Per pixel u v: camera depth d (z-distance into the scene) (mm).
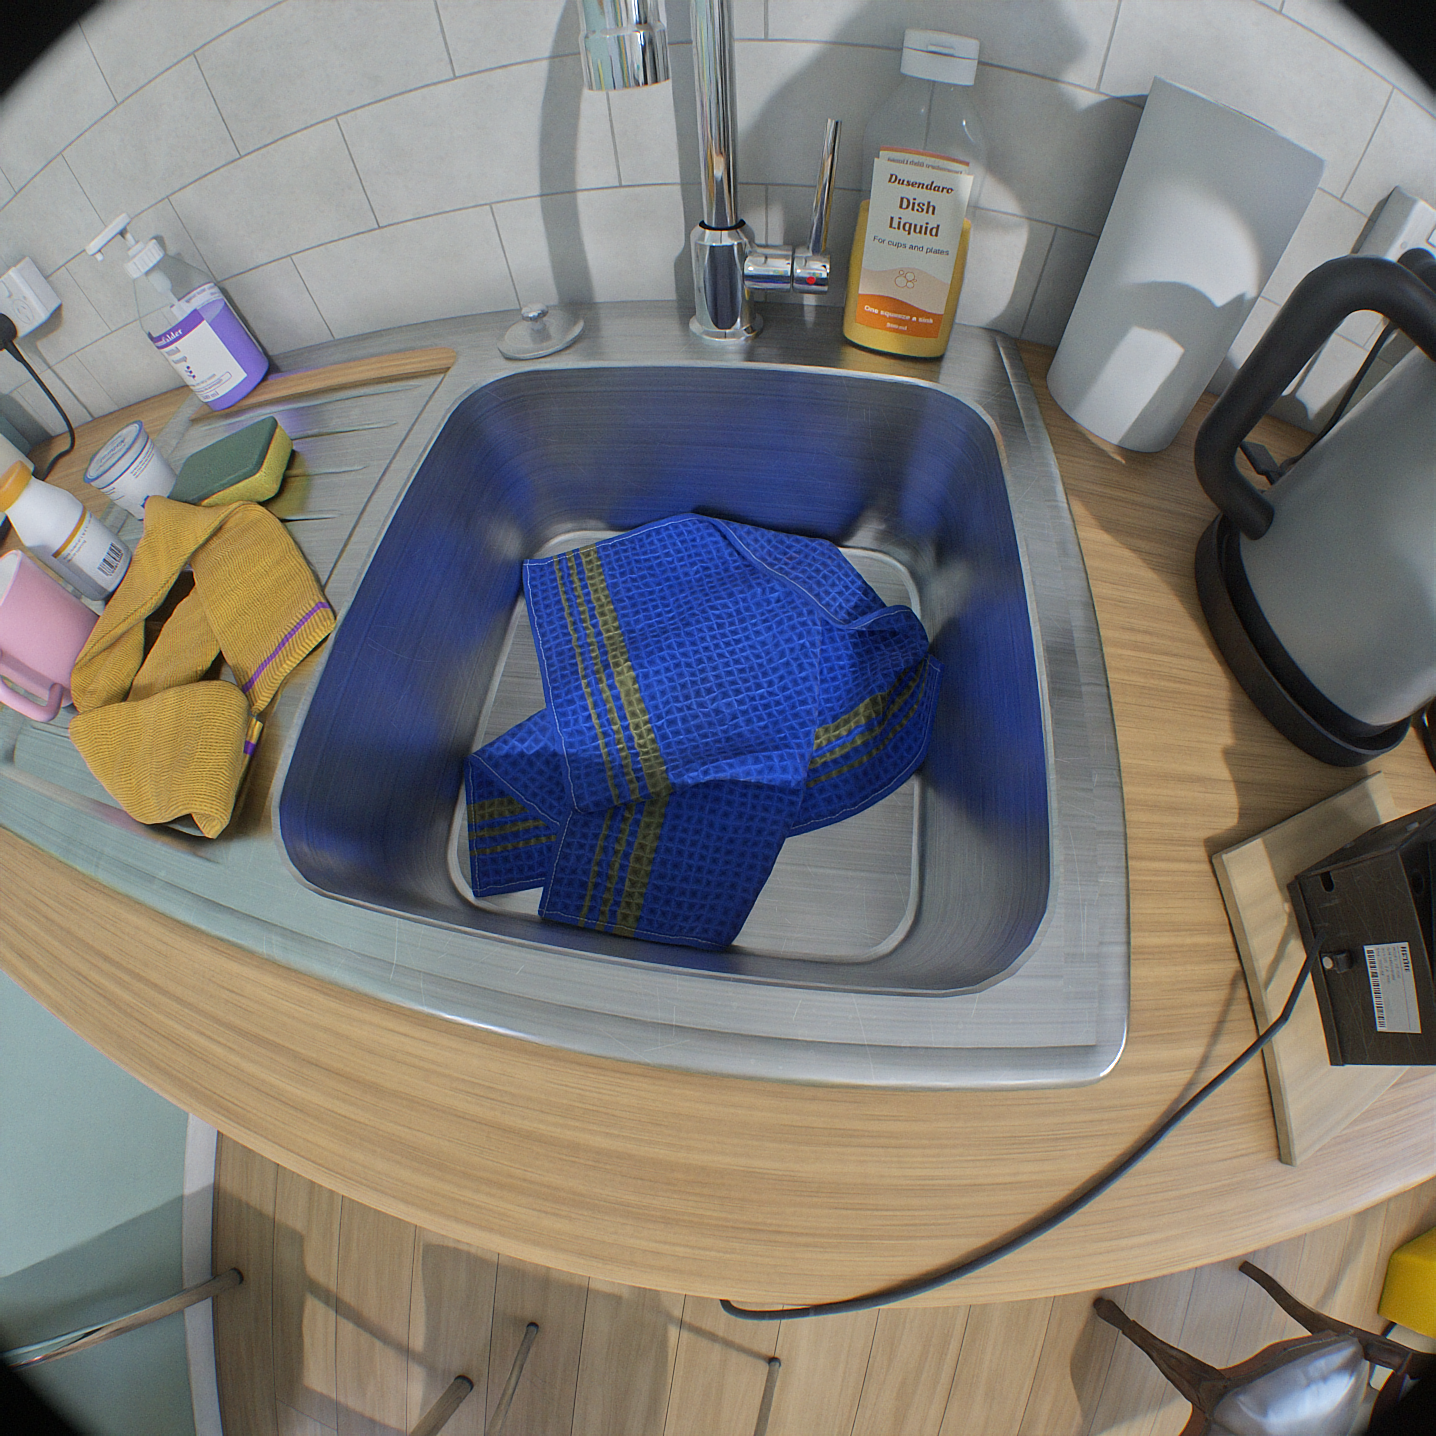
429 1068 203
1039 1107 187
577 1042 204
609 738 432
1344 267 112
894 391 356
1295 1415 254
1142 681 256
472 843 410
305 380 403
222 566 299
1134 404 293
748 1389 703
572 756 423
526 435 419
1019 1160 179
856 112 244
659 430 413
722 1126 193
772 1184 183
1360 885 159
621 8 88
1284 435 342
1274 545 220
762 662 449
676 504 480
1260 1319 602
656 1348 747
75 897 229
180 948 220
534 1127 194
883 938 376
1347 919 165
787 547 480
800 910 387
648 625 474
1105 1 136
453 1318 761
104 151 188
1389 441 142
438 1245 828
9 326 277
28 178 170
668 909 385
